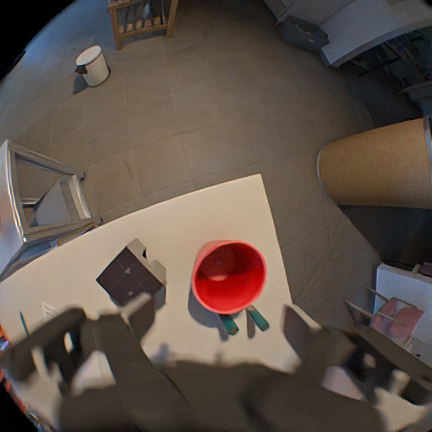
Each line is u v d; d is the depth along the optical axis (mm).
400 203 867
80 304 237
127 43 622
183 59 838
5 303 118
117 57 635
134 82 755
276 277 388
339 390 1144
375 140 831
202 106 960
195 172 1010
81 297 238
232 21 871
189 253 315
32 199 466
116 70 671
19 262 297
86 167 746
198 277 289
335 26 831
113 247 261
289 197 1260
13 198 176
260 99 1091
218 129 1022
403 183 736
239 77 1009
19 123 350
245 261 310
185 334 327
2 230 151
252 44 987
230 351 370
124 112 781
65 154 661
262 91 1087
